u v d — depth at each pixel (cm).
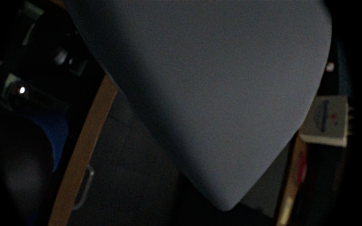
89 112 29.1
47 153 7.2
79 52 26.2
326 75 121.4
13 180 5.3
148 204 136.6
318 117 87.0
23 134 6.1
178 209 153.2
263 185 96.2
